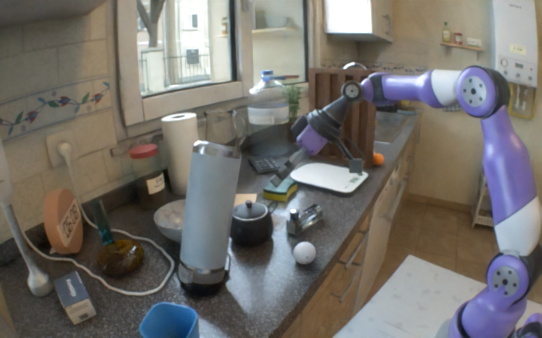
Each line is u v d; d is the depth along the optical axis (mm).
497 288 253
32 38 465
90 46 617
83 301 373
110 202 756
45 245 569
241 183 915
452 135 2205
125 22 694
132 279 495
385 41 2121
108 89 702
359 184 837
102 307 414
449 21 1869
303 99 1673
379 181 888
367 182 885
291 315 437
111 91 741
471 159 2159
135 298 447
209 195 436
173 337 336
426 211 2401
